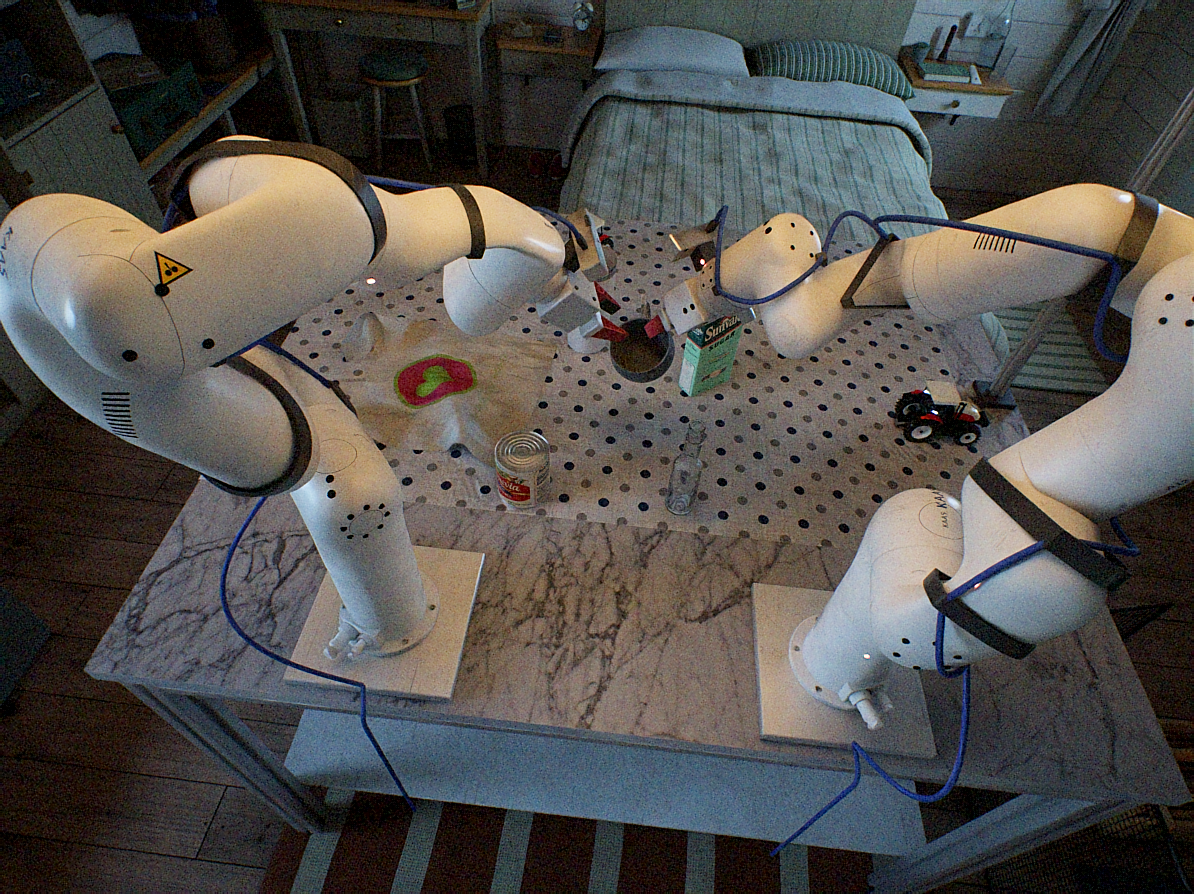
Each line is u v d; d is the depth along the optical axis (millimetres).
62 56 2282
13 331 446
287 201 417
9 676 1637
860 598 716
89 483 2136
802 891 1494
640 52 2963
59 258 382
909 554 619
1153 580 2083
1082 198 507
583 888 1481
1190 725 1657
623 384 1216
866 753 768
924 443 1155
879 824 1382
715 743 813
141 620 881
